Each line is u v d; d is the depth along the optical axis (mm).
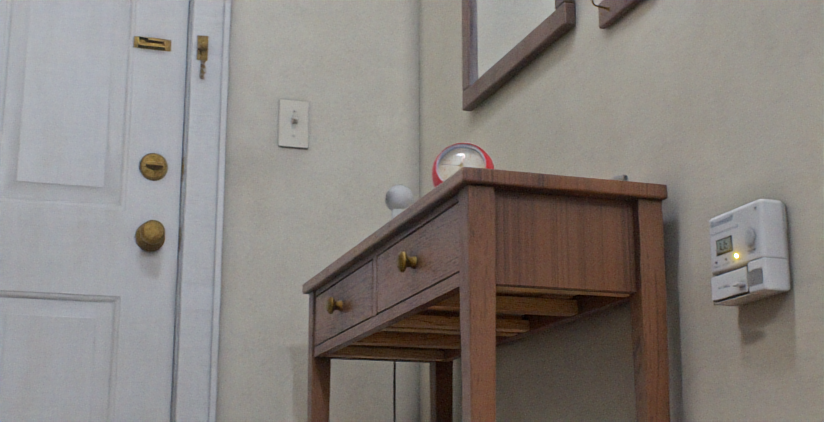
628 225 1838
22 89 2782
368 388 2876
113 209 2785
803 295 1543
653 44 1958
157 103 2869
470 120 2723
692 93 1833
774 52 1641
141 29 2897
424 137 3017
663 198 1838
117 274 2755
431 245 1898
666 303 1811
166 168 2835
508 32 2511
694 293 1787
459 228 1774
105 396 2697
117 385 2702
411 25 3116
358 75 3042
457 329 2217
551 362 2233
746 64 1702
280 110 2952
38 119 2777
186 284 2778
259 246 2869
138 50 2883
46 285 2702
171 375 2743
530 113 2407
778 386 1579
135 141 2834
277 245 2883
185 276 2781
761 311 1626
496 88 2561
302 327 2859
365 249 2191
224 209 2863
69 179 2770
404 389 2901
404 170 3024
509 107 2513
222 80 2905
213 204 2837
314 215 2927
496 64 2527
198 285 2786
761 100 1662
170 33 2916
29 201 2733
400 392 2897
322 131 2980
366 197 2978
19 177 2736
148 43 2881
